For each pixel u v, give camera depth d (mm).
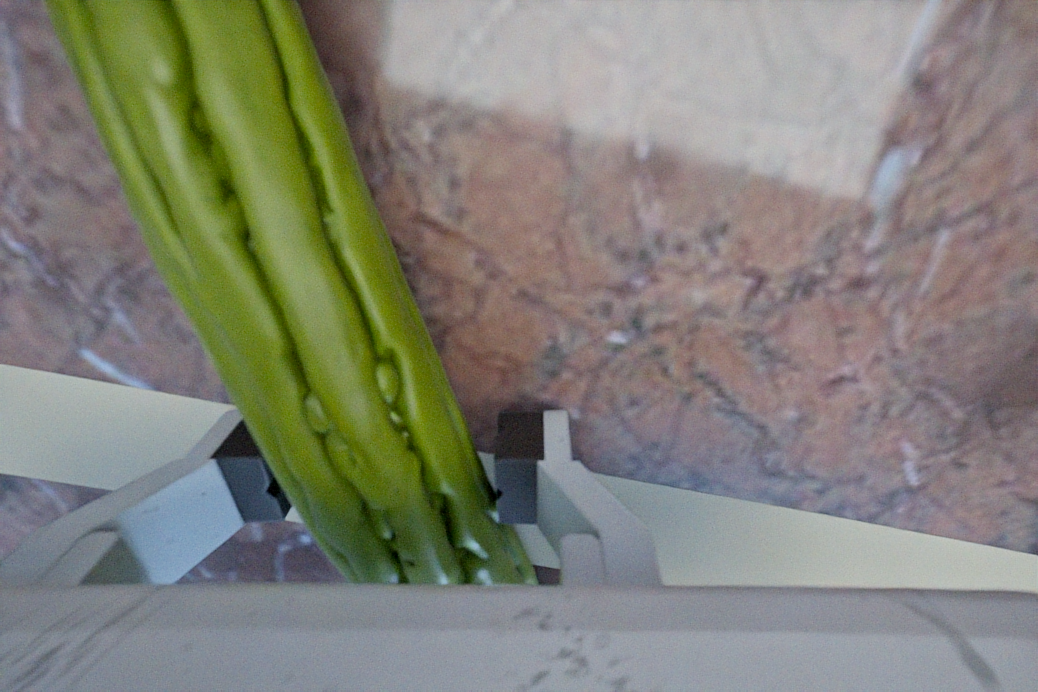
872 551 128
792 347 108
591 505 79
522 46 88
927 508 123
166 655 52
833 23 85
